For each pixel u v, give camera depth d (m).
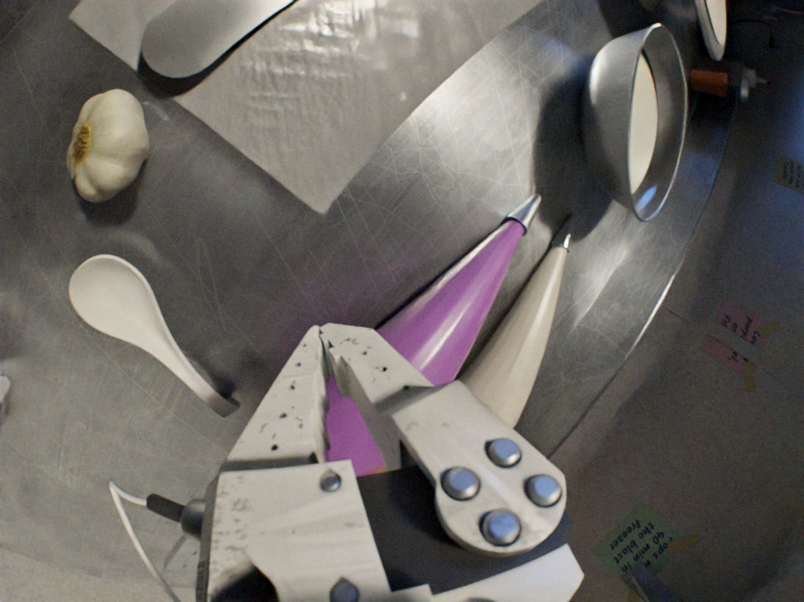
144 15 0.074
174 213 0.132
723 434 0.251
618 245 0.420
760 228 0.297
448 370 0.206
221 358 0.183
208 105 0.117
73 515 0.148
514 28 0.172
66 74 0.065
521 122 0.218
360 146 0.168
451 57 0.165
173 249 0.140
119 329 0.129
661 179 0.275
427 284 0.246
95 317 0.116
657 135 0.267
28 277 0.091
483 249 0.234
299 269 0.186
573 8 0.183
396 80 0.158
